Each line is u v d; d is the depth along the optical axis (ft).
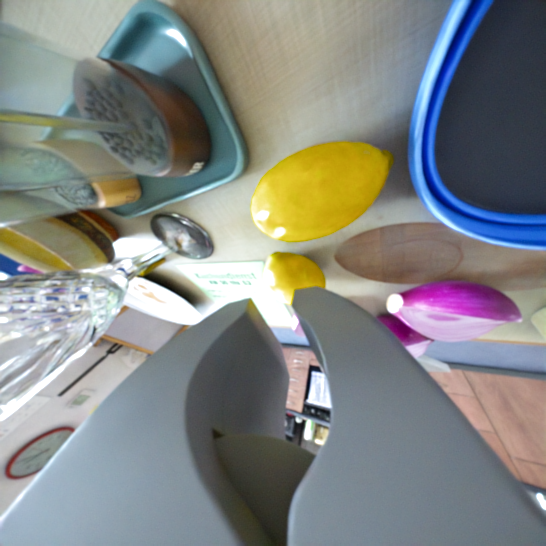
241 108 0.316
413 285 0.563
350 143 0.241
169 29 0.252
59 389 4.001
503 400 4.558
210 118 0.328
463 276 0.487
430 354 5.669
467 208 0.327
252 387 0.213
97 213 0.665
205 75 0.267
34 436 3.630
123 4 0.255
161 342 6.068
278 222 0.294
